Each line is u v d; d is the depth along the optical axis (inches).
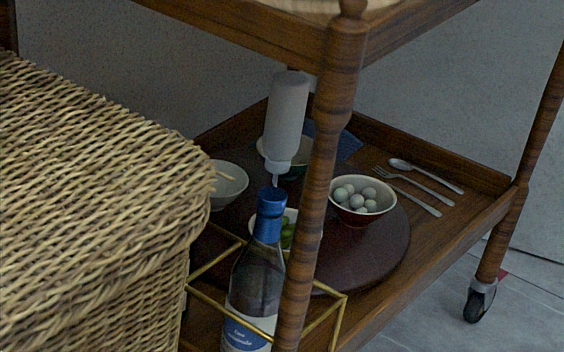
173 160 31.83
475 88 63.14
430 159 57.94
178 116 59.02
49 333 26.81
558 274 66.85
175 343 36.04
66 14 46.87
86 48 49.26
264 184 53.77
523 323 62.54
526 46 59.84
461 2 34.45
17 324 25.67
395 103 66.74
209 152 58.94
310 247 33.76
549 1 57.58
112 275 28.01
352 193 50.80
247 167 55.15
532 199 65.70
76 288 26.92
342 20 28.14
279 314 36.45
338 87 29.23
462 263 67.52
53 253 27.56
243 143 60.30
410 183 57.17
